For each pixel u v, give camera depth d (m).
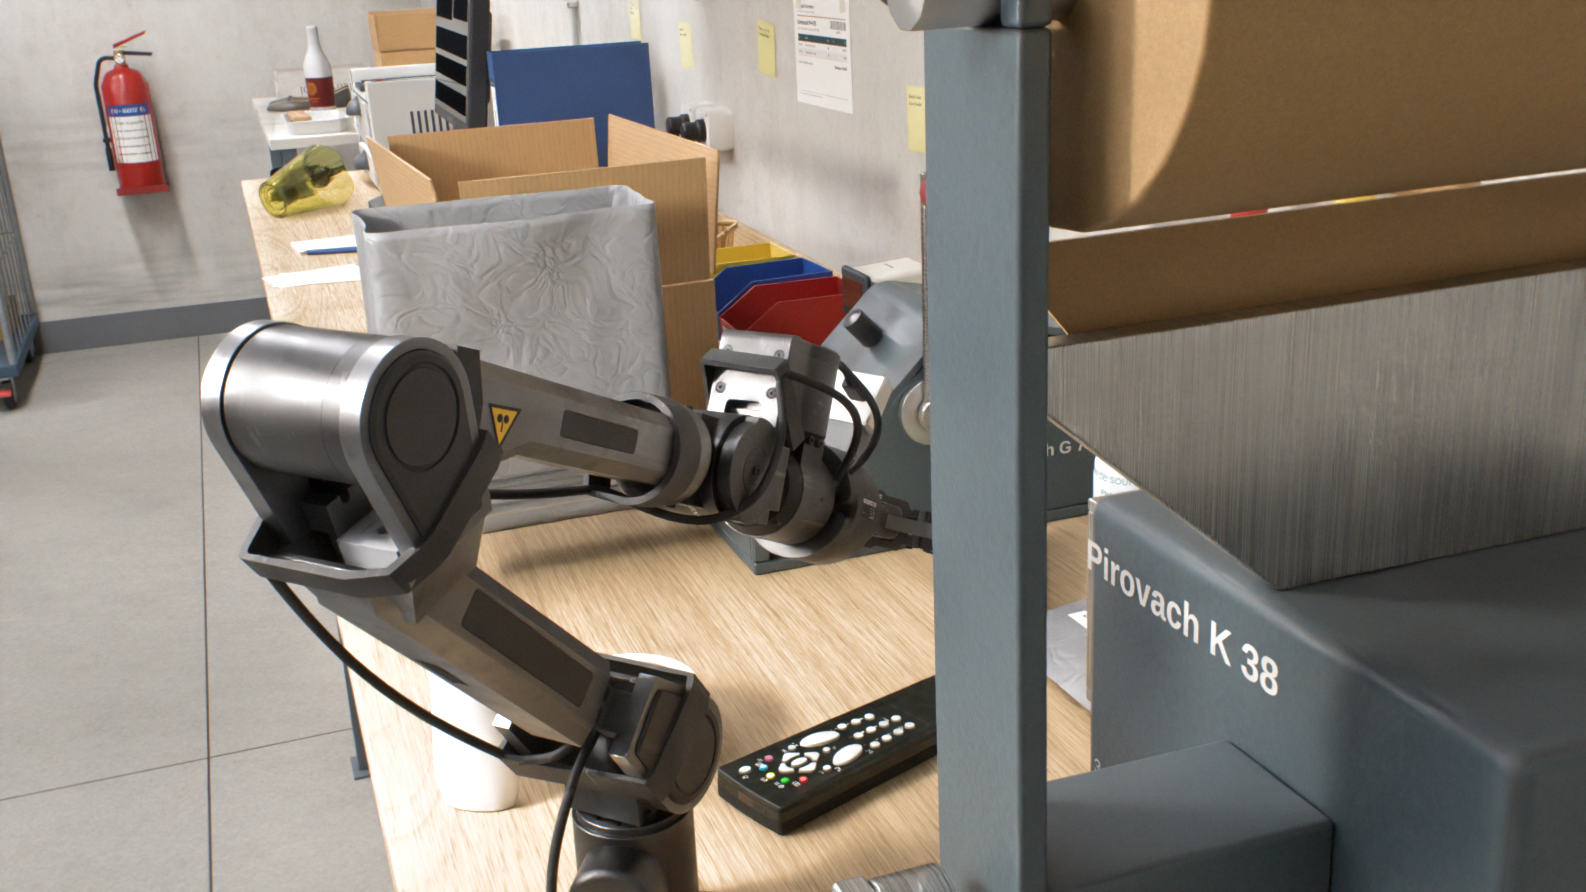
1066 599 1.253
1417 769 0.476
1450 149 0.428
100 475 4.486
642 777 0.767
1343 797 0.512
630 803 0.805
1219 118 0.385
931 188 0.463
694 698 0.794
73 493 4.350
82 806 2.772
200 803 2.760
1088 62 0.418
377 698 1.150
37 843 2.665
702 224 1.665
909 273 1.618
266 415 0.594
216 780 2.832
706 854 0.937
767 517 0.884
